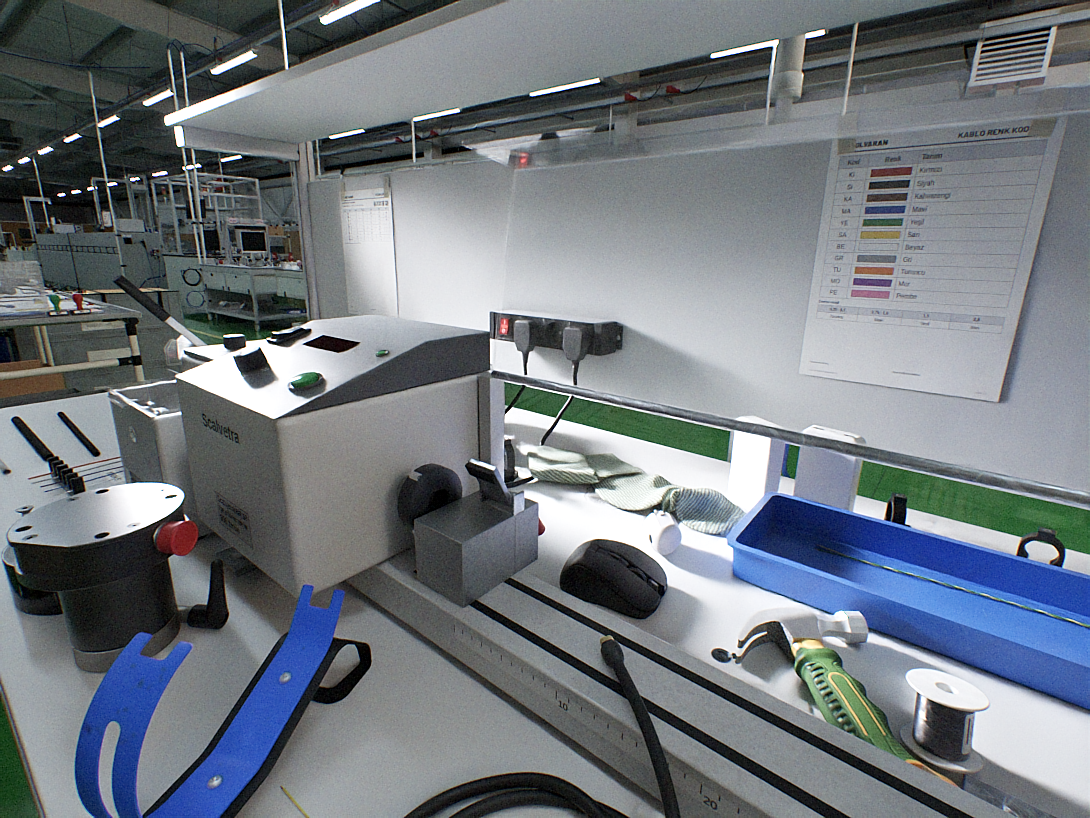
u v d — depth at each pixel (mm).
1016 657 412
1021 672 412
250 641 449
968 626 421
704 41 666
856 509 699
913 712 390
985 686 414
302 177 1399
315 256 1453
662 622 480
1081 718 387
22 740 358
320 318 1499
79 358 3890
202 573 541
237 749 329
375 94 920
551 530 635
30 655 431
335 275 1409
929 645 448
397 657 434
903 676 423
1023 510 2592
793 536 624
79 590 394
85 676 411
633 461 846
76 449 860
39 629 460
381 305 1304
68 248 12618
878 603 465
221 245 8746
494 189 1010
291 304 11180
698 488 696
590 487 751
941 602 509
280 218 17097
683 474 800
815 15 589
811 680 395
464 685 408
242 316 7806
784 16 592
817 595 497
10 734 1332
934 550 555
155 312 1138
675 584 535
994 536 637
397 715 381
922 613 439
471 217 1061
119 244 10175
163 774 336
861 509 699
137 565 394
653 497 681
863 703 364
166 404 682
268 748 328
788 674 423
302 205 1418
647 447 908
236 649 440
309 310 1502
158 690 254
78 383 3911
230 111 1052
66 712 379
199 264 8478
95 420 1002
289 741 359
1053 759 355
